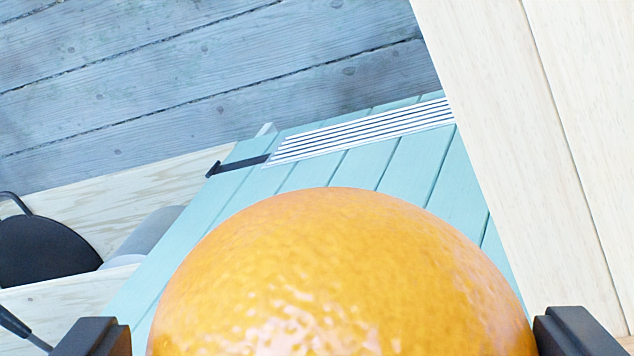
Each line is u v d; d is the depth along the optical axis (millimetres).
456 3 384
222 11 1445
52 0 1533
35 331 1334
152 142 1628
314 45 1427
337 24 1395
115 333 130
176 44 1504
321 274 116
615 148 397
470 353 114
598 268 431
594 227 421
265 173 1267
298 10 1403
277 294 116
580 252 430
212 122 1565
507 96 399
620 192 407
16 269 1730
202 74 1519
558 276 441
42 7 1550
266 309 115
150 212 1561
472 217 922
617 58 375
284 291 116
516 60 389
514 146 411
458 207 953
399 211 130
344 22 1390
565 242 429
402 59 1393
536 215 426
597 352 115
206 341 118
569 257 433
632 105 384
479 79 399
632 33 368
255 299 117
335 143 1244
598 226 419
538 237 432
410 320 113
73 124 1663
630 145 394
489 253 849
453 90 406
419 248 121
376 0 1355
